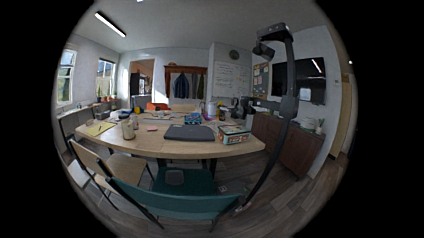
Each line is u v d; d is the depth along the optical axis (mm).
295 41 869
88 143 800
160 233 200
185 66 2463
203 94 2817
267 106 461
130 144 400
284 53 1237
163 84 2688
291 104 290
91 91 1185
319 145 438
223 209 210
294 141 846
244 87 2526
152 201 164
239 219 405
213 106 1057
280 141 347
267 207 449
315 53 544
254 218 370
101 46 1085
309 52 661
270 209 408
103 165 170
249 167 1160
